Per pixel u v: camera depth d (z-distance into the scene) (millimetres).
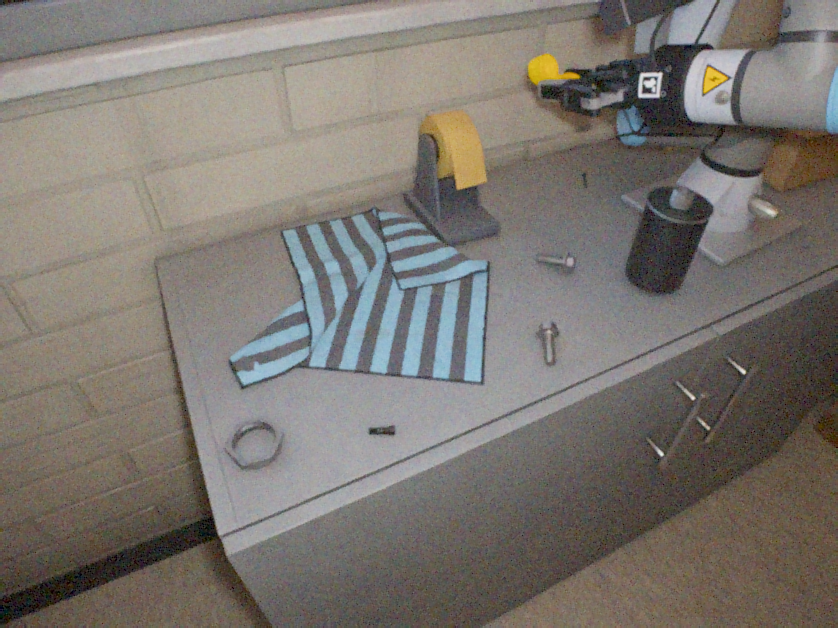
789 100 416
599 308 690
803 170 876
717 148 746
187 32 619
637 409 687
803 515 1310
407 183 882
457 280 723
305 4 667
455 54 775
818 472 1394
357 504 513
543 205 858
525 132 926
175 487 1100
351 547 567
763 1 977
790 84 412
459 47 771
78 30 577
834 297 779
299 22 643
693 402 663
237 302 698
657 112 504
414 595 758
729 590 1186
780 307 697
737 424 974
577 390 598
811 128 424
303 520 492
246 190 764
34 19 552
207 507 1192
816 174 902
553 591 1193
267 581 533
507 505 694
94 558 1131
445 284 721
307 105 726
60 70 560
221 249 778
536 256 765
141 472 1028
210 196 745
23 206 642
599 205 859
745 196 762
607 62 907
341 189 838
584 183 907
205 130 688
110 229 711
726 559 1237
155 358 875
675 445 719
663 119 507
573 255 767
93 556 1127
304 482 518
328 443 549
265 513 495
